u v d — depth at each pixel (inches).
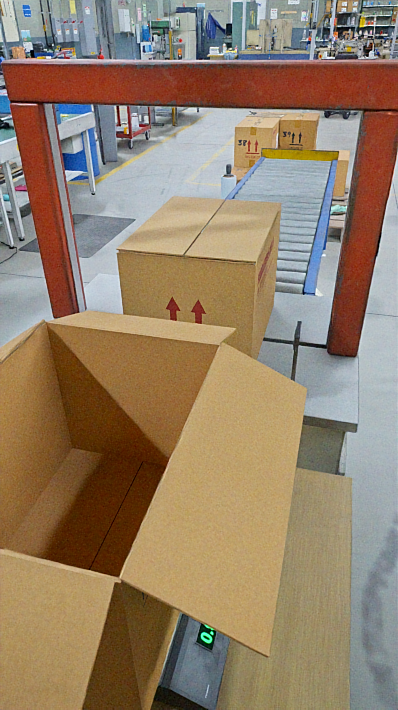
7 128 162.07
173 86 40.27
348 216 42.34
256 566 19.93
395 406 87.19
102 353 32.92
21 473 32.33
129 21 509.99
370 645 53.99
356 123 327.58
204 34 700.77
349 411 42.65
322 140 282.96
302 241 79.90
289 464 24.91
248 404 26.89
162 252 41.46
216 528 20.40
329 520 36.96
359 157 39.58
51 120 46.06
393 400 88.57
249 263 39.88
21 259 144.27
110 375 33.80
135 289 43.99
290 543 35.37
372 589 59.24
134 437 36.49
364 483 72.75
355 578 60.42
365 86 36.92
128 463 37.53
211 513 20.82
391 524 66.81
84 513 33.74
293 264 70.30
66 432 37.64
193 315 43.88
